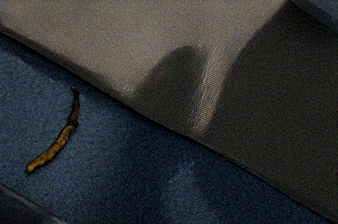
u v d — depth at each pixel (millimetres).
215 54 408
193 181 349
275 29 426
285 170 353
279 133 369
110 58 399
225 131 367
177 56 404
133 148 361
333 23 393
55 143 354
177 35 417
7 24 412
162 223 331
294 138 367
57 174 347
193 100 381
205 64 401
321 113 382
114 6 431
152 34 416
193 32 419
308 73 402
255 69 401
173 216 334
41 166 349
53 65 397
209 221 334
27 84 386
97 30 414
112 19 422
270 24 429
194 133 365
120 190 343
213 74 396
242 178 352
